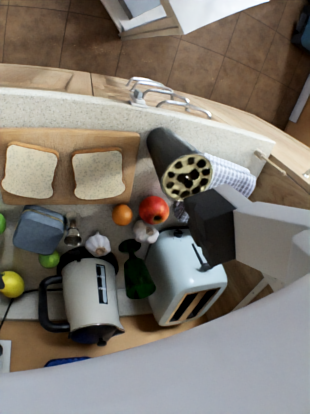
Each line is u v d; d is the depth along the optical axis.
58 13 0.843
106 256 0.615
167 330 0.705
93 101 0.371
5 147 0.357
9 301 0.604
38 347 0.542
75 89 0.579
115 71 1.112
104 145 0.413
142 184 0.513
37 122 0.364
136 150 0.438
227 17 1.035
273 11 1.039
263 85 1.366
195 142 0.479
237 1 0.328
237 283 0.651
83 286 0.513
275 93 1.425
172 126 0.442
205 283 0.501
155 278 0.591
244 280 0.625
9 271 0.553
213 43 1.125
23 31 0.846
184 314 0.588
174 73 1.197
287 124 1.620
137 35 0.659
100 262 0.579
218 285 0.524
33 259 0.570
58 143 0.385
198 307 0.615
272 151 0.590
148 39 1.042
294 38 1.151
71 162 0.402
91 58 1.034
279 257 0.051
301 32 1.121
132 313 0.707
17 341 0.533
